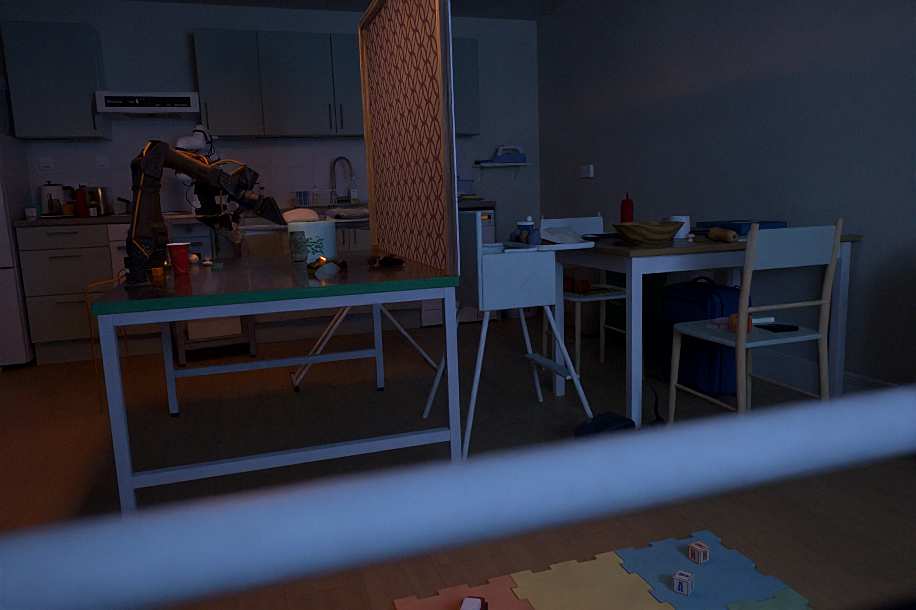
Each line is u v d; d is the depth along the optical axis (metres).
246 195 2.347
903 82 2.556
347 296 1.992
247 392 3.453
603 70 4.586
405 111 2.543
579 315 3.256
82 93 4.283
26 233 4.068
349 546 0.118
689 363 3.047
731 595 1.576
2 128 4.230
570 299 3.271
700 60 3.640
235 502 0.119
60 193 4.434
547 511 0.130
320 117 4.763
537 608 1.553
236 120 4.592
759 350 3.380
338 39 4.728
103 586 0.106
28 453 2.697
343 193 5.193
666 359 3.206
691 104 3.741
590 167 4.818
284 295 1.924
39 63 4.188
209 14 4.735
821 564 1.707
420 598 1.626
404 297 2.047
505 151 5.569
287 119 4.695
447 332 2.106
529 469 0.131
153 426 2.972
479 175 5.523
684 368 3.083
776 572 1.679
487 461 0.133
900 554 1.739
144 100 4.271
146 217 2.130
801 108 3.023
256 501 0.119
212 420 3.025
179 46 4.704
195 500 2.211
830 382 2.897
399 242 2.830
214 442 2.744
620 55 4.373
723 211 3.567
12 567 0.104
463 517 0.124
